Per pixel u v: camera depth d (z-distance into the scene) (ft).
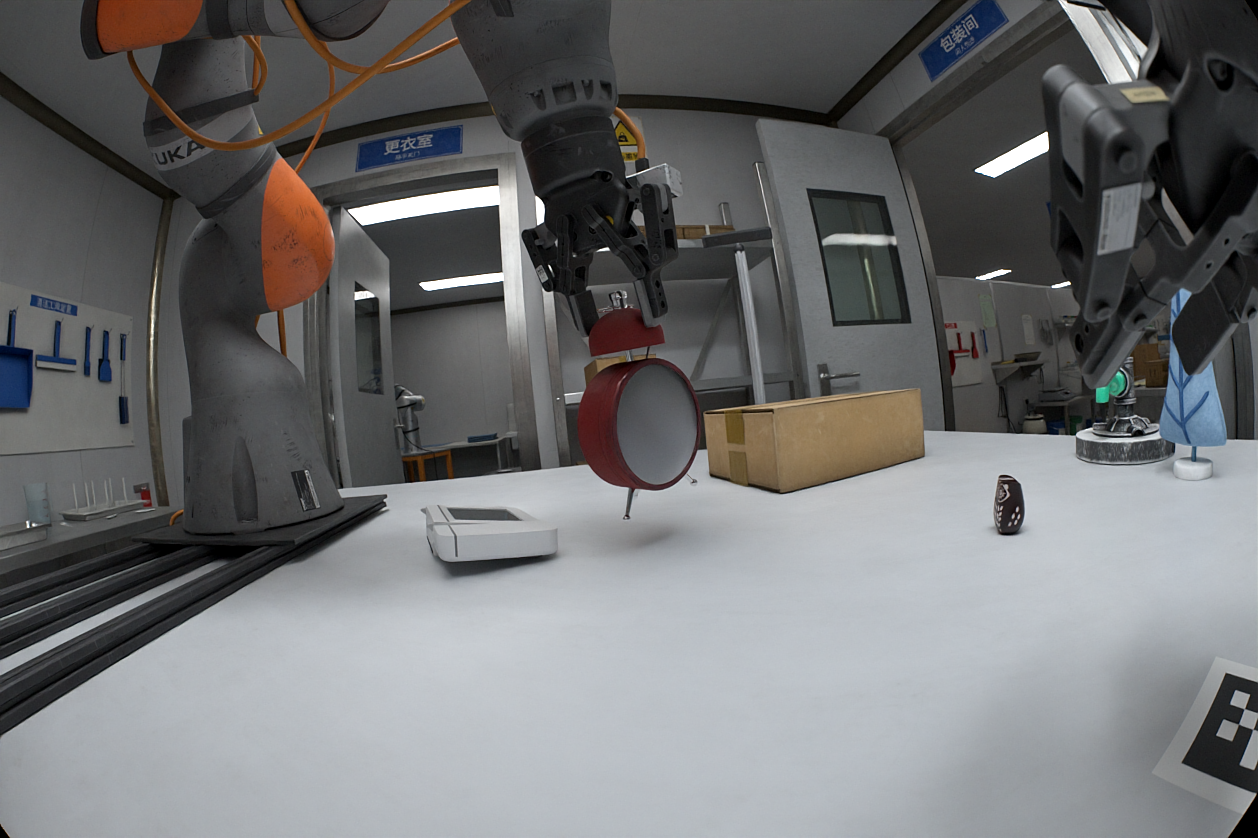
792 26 4.319
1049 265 15.351
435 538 1.143
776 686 0.528
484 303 16.927
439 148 5.665
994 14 2.656
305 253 1.567
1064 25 1.926
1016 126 5.577
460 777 0.391
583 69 0.900
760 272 6.291
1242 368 1.082
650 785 0.376
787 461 1.682
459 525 1.225
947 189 9.019
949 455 1.821
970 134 6.305
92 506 3.152
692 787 0.365
